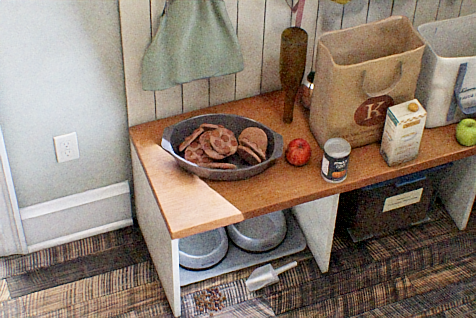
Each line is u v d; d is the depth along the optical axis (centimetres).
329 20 306.7
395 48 300.1
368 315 319.8
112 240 336.7
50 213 323.3
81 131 304.7
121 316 317.1
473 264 334.0
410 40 290.9
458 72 293.7
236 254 333.9
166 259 304.4
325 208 310.7
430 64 293.8
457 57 315.8
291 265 326.7
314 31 307.8
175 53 282.6
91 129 305.7
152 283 325.7
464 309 322.1
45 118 295.5
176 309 314.5
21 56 275.5
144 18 279.8
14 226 320.8
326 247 319.9
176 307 313.7
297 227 340.1
